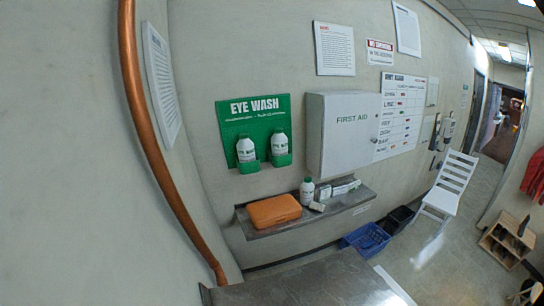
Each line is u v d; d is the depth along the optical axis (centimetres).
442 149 167.1
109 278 7.1
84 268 5.5
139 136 18.8
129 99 16.5
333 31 70.6
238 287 26.3
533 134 50.5
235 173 91.3
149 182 22.0
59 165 6.7
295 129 90.4
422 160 154.1
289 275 28.4
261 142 86.6
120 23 12.0
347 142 85.1
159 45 33.0
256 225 83.7
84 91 9.8
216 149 82.6
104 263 7.5
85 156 9.7
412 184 169.0
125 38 13.1
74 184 7.8
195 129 75.5
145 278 11.2
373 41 79.7
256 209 89.7
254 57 69.1
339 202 99.0
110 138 14.0
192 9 51.7
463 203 168.9
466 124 178.6
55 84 6.3
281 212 86.4
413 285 96.7
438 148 160.5
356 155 91.4
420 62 97.2
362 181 128.4
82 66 9.1
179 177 41.7
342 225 150.3
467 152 241.8
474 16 62.7
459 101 143.0
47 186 5.3
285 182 103.9
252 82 73.9
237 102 74.8
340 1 64.2
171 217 26.4
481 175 211.0
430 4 74.6
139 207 16.7
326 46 73.6
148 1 24.3
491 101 220.5
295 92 81.6
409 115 113.4
